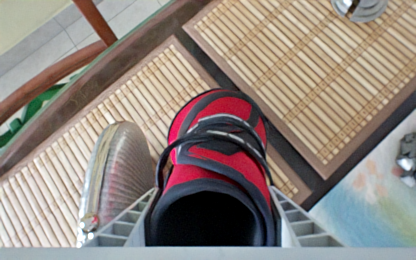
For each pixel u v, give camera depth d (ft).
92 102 1.439
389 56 1.339
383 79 1.312
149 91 1.422
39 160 1.384
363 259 0.176
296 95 1.335
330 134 1.269
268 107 1.333
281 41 1.420
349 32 1.394
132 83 1.444
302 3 1.466
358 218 1.152
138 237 0.356
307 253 0.184
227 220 0.572
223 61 1.424
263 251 0.187
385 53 1.345
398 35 1.362
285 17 1.454
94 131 1.394
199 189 0.360
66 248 0.198
